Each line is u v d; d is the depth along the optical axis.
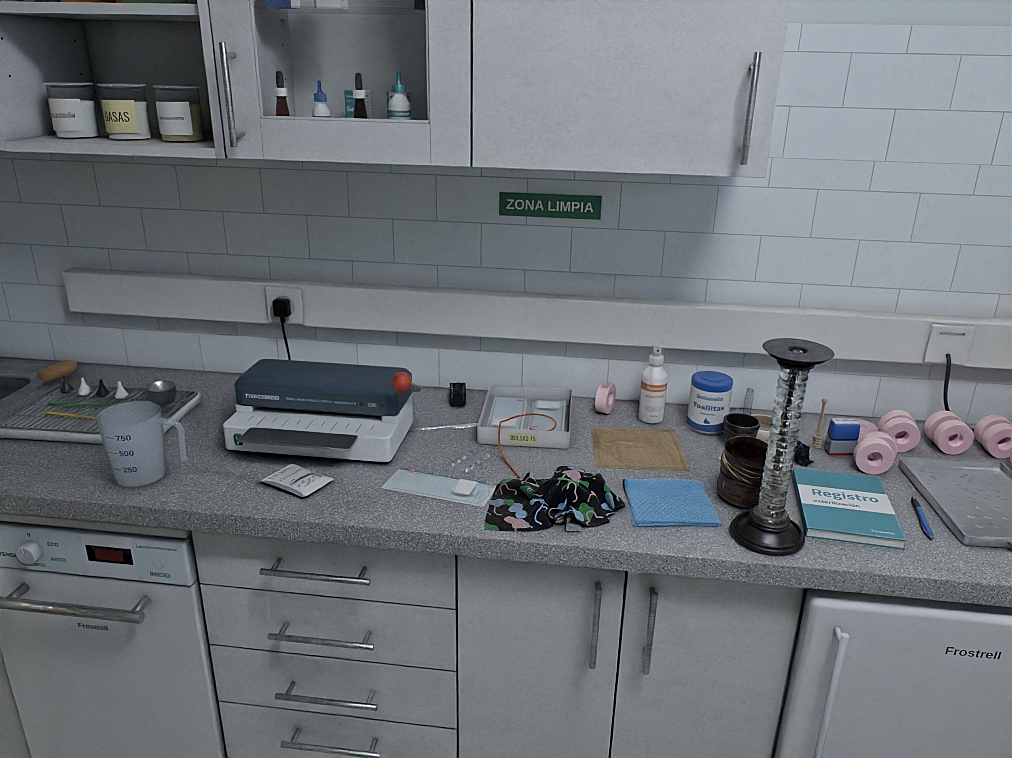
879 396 1.756
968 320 1.634
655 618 1.367
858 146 1.568
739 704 1.413
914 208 1.598
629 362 1.803
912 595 1.238
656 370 1.685
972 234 1.602
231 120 1.344
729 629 1.355
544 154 1.339
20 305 1.956
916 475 1.523
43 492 1.410
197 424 1.678
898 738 1.346
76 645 1.558
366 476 1.485
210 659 1.552
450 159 1.363
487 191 1.698
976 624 1.243
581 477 1.444
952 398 1.736
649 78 1.273
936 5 1.467
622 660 1.410
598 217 1.685
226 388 1.861
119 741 1.647
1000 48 1.473
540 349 1.819
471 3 1.277
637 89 1.281
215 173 1.762
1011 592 1.213
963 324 1.629
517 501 1.409
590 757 1.508
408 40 1.581
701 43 1.244
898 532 1.309
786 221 1.640
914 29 1.479
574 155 1.333
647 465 1.544
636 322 1.719
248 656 1.525
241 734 1.609
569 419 1.727
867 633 1.275
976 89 1.503
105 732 1.642
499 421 1.662
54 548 1.464
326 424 1.548
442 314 1.771
